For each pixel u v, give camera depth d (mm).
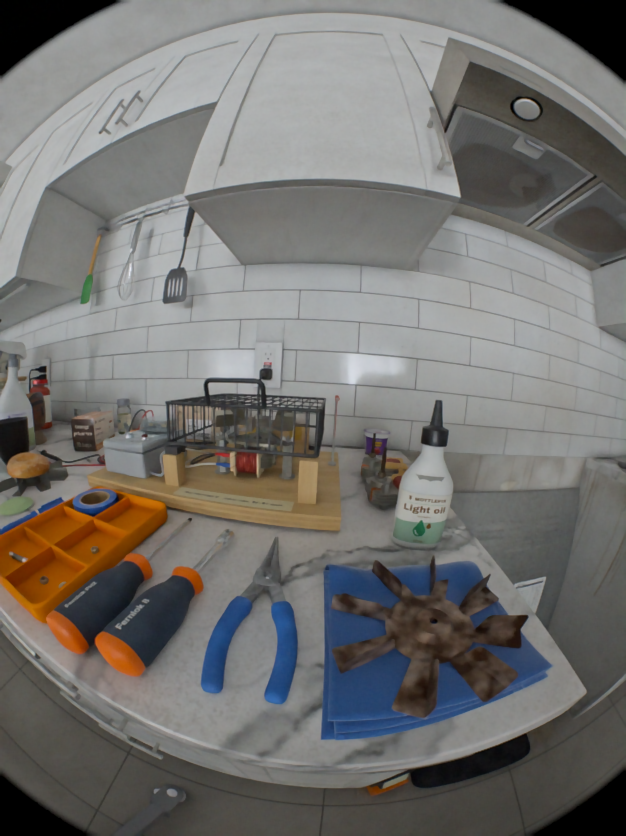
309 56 197
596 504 529
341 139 268
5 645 320
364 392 653
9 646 333
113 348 693
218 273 630
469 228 541
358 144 268
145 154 362
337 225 420
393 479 381
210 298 644
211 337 662
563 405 596
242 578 201
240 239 480
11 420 327
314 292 621
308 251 544
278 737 69
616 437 579
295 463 454
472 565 196
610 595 342
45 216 357
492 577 190
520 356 592
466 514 655
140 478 327
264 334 650
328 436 679
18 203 310
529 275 542
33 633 75
